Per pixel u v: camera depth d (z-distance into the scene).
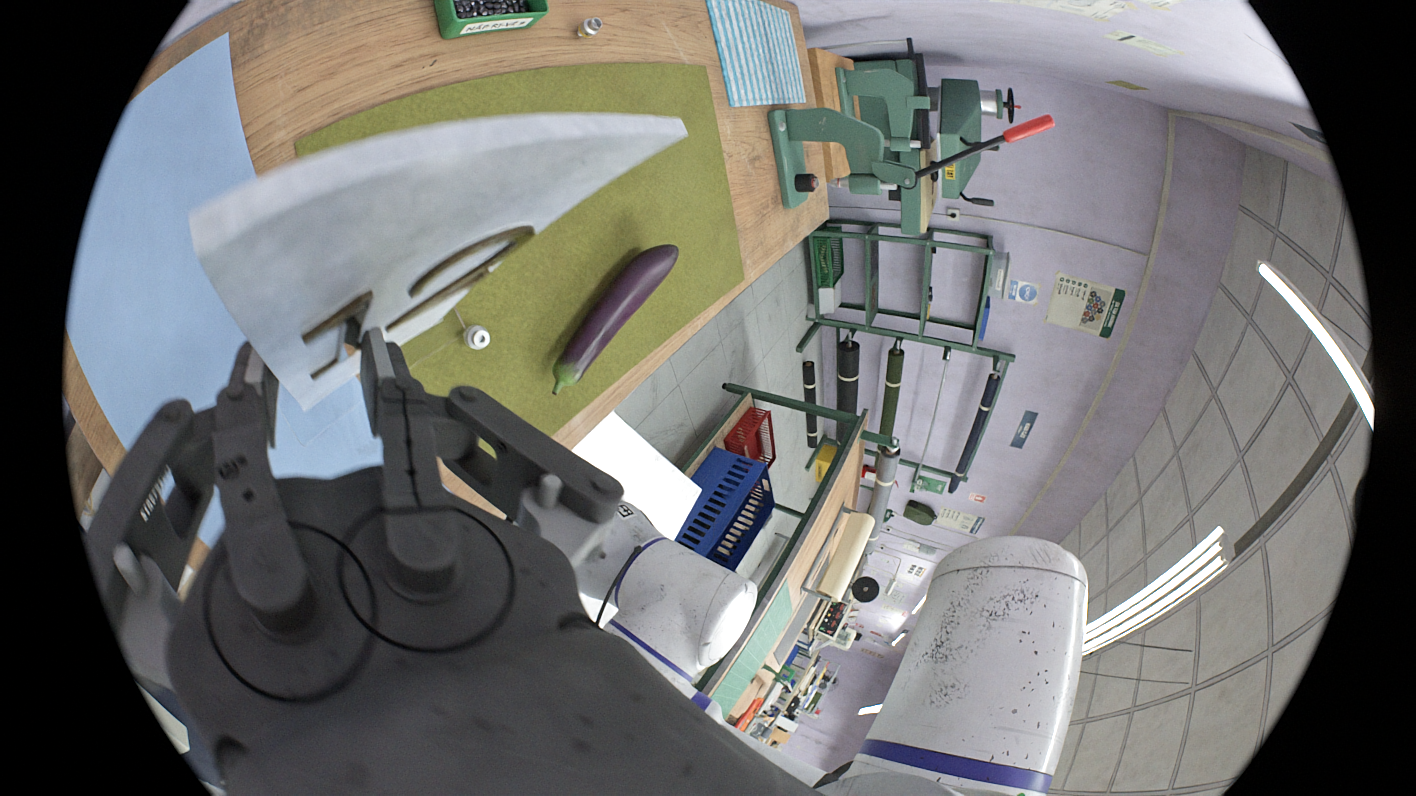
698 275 0.554
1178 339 1.391
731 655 1.042
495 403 0.096
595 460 0.590
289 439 0.169
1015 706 0.080
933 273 2.509
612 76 0.332
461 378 0.299
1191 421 1.268
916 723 0.099
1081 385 2.177
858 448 1.793
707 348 2.012
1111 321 1.764
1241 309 0.733
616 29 0.310
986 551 0.150
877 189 0.623
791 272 2.669
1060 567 0.120
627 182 0.401
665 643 0.431
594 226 0.383
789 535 4.238
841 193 2.530
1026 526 3.331
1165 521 1.323
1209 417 1.057
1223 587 0.518
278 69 0.074
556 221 0.343
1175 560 1.058
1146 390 1.760
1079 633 0.096
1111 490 2.315
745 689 1.335
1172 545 1.149
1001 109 1.208
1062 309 1.999
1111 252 1.531
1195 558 0.530
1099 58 0.516
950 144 1.120
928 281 2.326
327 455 0.199
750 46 0.503
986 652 0.106
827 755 7.903
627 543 0.566
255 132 0.085
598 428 0.582
